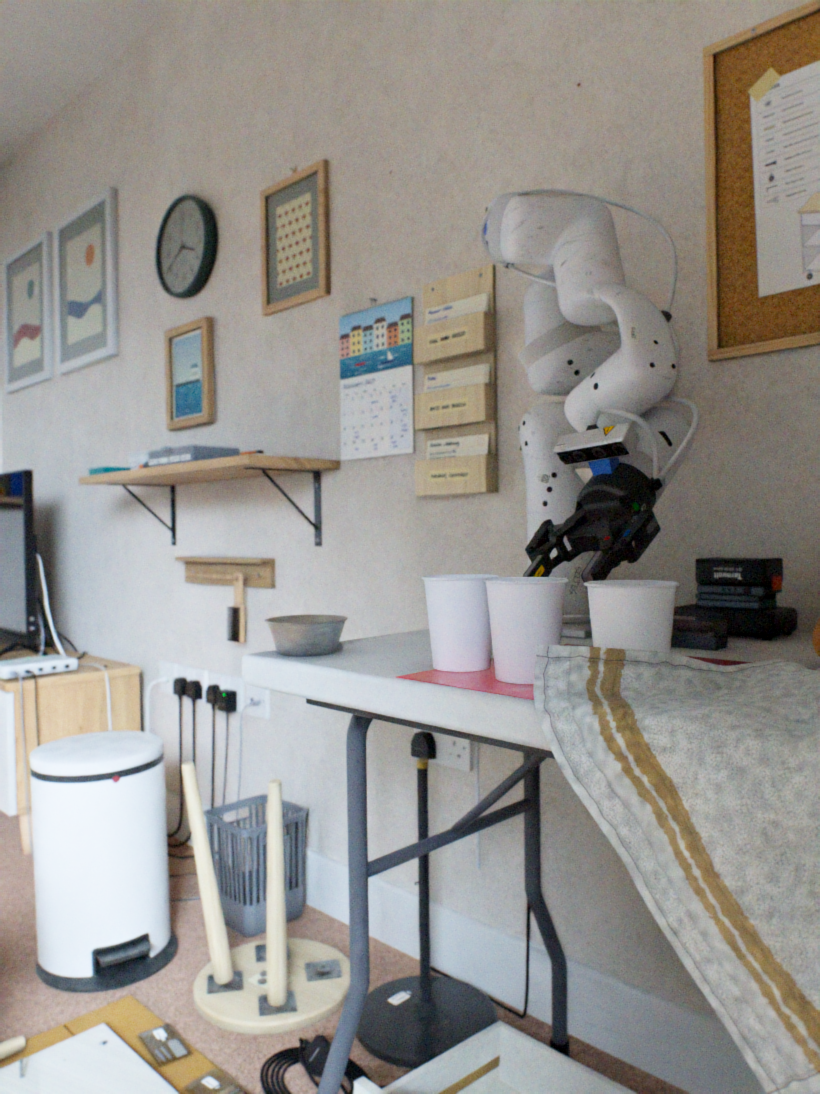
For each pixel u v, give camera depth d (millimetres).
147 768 1615
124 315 2487
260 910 1732
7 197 3163
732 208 1160
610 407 922
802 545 1111
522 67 1423
